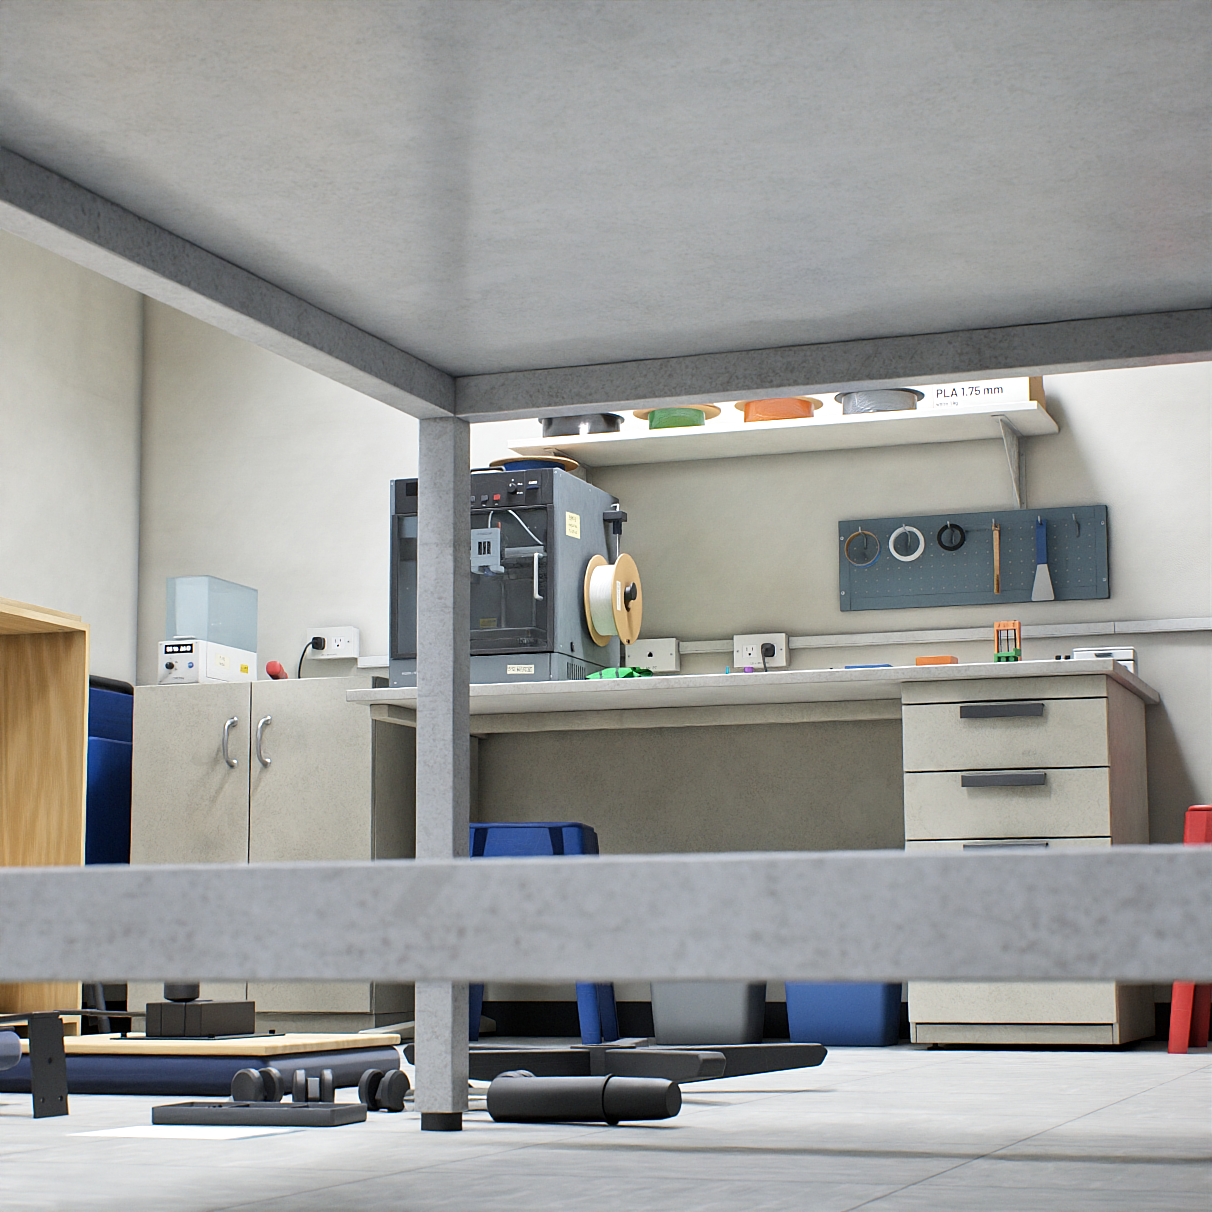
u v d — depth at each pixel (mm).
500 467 5496
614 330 2608
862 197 2152
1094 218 2217
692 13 1729
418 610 2795
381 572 6104
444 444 2809
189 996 3621
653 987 5251
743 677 5039
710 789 5700
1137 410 5550
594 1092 2788
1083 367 2586
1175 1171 2178
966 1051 4829
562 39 1777
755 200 2160
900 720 5576
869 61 1824
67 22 1741
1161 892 841
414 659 5424
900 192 2139
